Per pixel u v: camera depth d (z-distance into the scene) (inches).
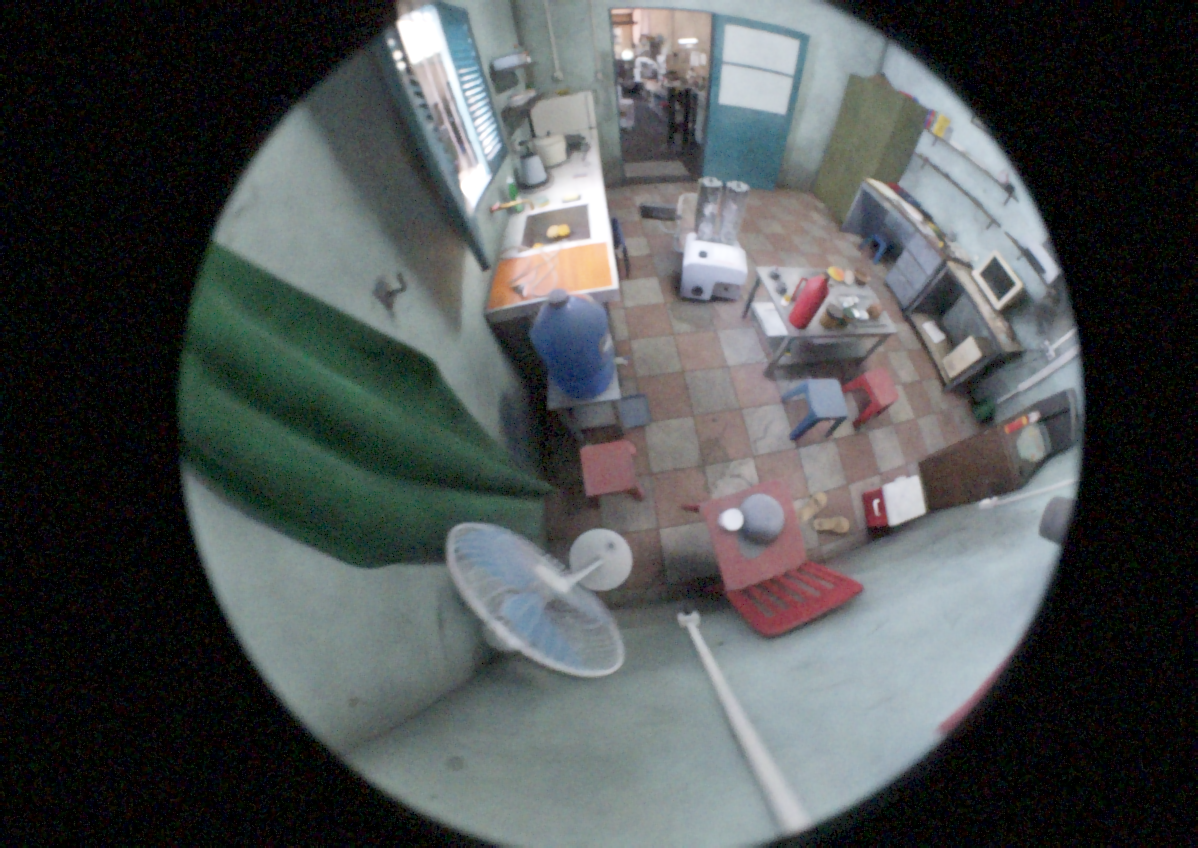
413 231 22.90
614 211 102.43
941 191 50.82
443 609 21.11
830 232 96.22
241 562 4.89
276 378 7.55
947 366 61.70
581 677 22.57
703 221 71.00
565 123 67.98
